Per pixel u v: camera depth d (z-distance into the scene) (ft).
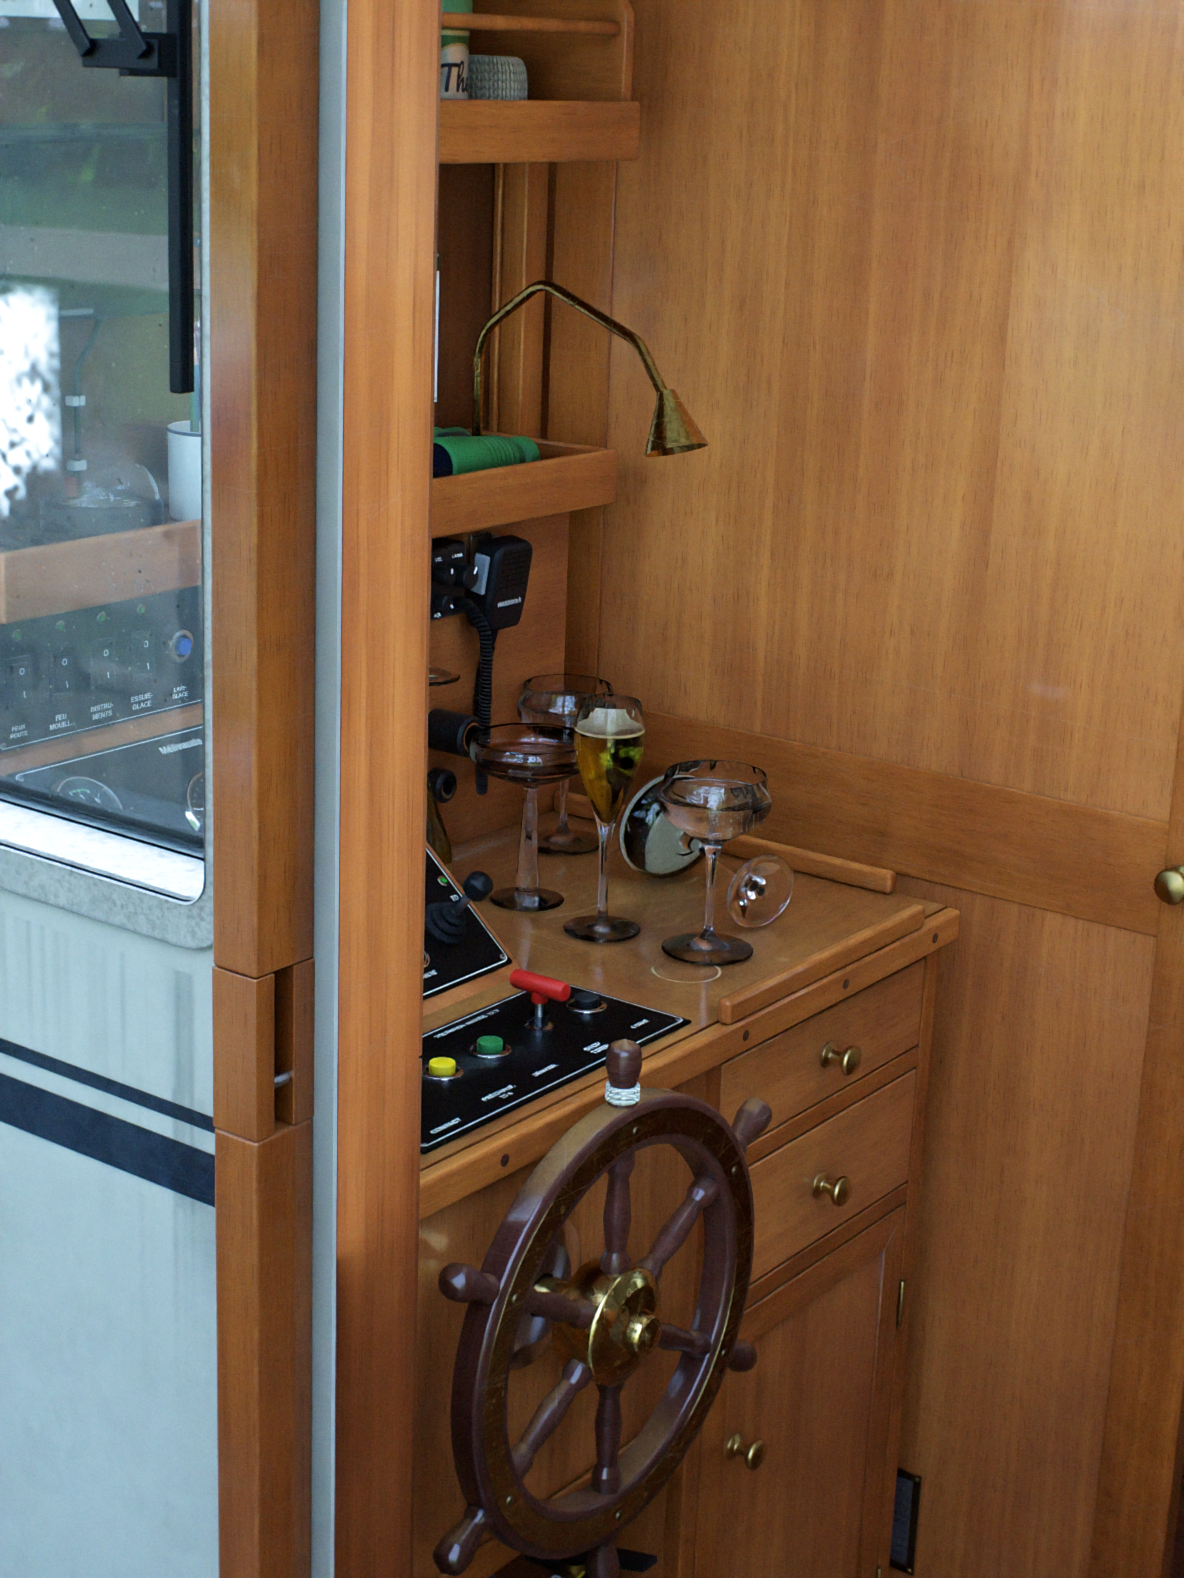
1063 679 7.596
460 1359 5.636
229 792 4.608
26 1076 5.399
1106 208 7.204
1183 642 7.339
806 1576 7.884
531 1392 6.346
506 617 7.893
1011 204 7.377
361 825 4.754
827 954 7.035
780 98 7.762
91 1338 5.453
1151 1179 7.753
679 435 7.346
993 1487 8.362
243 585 4.478
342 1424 5.076
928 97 7.464
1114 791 7.571
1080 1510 8.175
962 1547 8.489
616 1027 6.605
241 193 4.289
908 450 7.750
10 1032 5.400
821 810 8.204
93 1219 5.363
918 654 7.879
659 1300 6.133
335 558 4.554
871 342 7.750
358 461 4.545
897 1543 8.649
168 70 4.599
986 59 7.329
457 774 8.034
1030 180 7.326
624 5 7.637
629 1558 7.034
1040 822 7.732
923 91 7.470
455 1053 6.394
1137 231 7.163
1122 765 7.538
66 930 5.219
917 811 7.987
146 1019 5.126
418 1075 5.054
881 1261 7.869
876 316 7.720
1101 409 7.342
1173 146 7.048
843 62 7.608
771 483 8.072
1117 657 7.475
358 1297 5.036
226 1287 4.900
